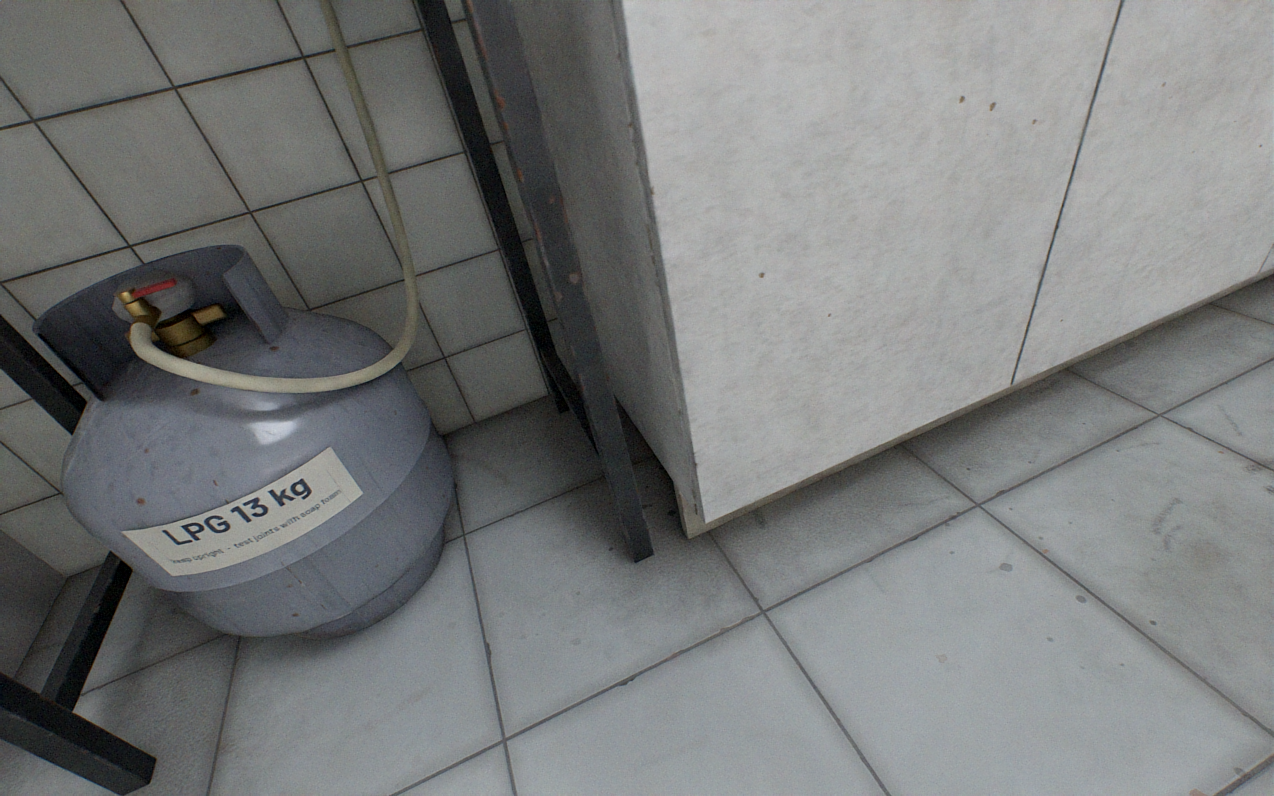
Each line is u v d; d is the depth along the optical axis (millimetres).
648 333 565
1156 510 677
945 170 509
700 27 371
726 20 374
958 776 508
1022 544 673
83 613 660
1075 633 585
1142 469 725
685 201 431
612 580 738
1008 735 526
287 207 775
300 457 554
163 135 688
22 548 877
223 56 671
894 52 431
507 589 757
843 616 644
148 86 661
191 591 579
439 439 775
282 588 599
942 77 458
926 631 614
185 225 743
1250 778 471
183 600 604
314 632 737
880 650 607
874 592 660
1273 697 512
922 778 512
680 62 377
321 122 739
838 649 616
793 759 542
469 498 909
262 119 715
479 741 608
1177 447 741
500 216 817
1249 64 585
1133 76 534
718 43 380
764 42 391
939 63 450
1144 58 527
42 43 612
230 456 528
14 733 536
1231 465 706
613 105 419
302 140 742
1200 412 780
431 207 842
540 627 703
